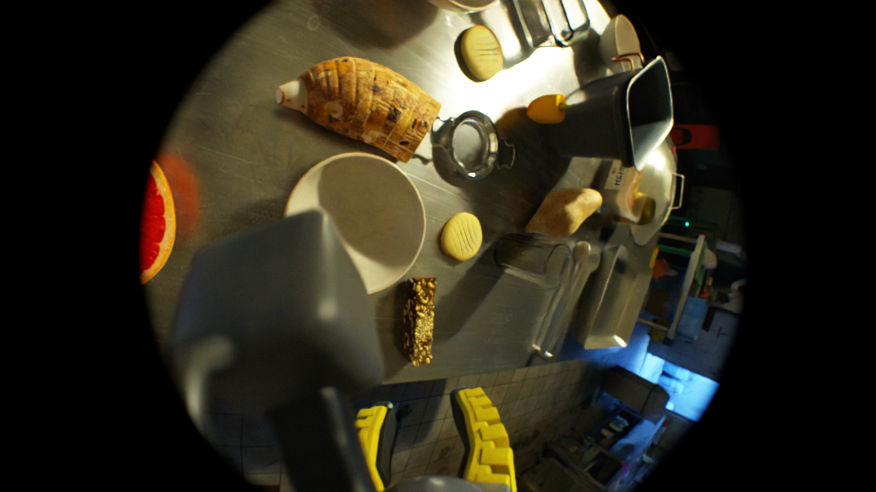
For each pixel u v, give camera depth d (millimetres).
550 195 432
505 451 101
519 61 368
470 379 1771
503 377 1996
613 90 344
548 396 2562
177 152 184
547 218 420
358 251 283
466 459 102
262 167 228
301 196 219
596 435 3606
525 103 393
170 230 163
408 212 278
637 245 805
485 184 383
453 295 396
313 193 235
